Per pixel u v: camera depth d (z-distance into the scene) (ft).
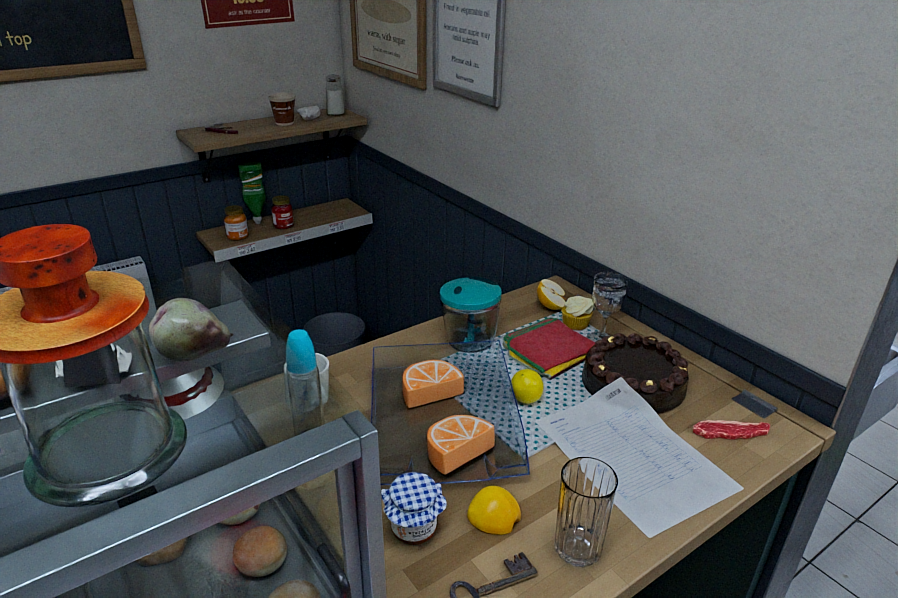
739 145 3.949
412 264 7.758
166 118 6.885
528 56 5.201
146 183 7.044
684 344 4.732
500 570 3.053
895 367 4.739
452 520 3.305
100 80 6.390
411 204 7.380
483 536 3.221
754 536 4.517
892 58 3.174
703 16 3.906
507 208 5.968
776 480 3.630
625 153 4.677
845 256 3.621
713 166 4.132
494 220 6.141
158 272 7.527
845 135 3.446
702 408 4.100
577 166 5.100
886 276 3.476
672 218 4.502
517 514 3.268
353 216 8.023
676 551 3.169
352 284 9.221
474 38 5.634
